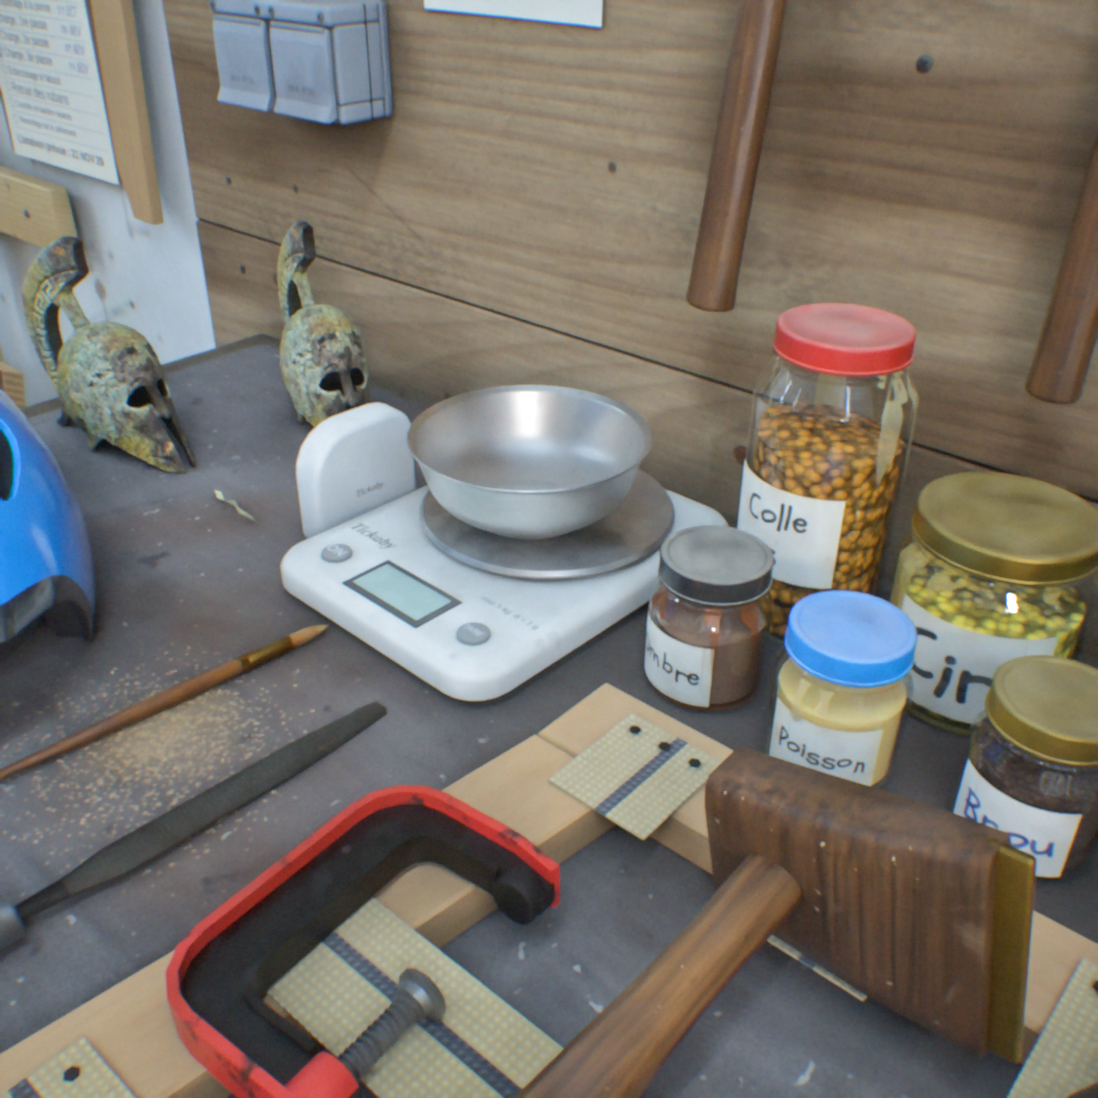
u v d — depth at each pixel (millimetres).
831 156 576
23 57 1098
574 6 640
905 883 325
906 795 485
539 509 563
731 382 675
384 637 551
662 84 625
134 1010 365
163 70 978
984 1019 341
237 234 964
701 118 617
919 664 514
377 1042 339
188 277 1087
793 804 350
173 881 440
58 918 424
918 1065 374
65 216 1152
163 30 954
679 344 690
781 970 407
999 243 536
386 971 377
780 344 520
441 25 716
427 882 413
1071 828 424
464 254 786
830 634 462
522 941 417
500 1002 367
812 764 474
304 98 751
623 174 667
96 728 507
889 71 539
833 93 562
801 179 592
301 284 771
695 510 655
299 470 639
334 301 908
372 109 758
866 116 555
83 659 564
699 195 638
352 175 832
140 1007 366
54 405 841
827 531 535
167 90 986
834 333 514
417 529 633
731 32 585
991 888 312
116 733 516
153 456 737
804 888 358
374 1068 346
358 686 547
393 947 385
